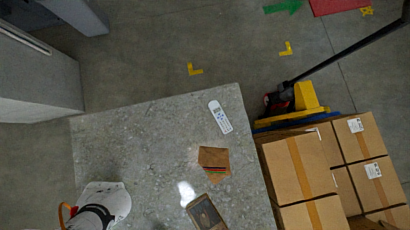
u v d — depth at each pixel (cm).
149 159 56.7
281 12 150.4
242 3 151.9
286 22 148.8
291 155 67.9
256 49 144.5
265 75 140.7
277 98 114.3
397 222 86.3
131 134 58.1
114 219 45.4
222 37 146.3
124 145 57.5
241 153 57.1
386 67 141.9
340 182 89.5
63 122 134.0
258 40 145.9
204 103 59.9
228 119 59.0
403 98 137.5
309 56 143.5
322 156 67.9
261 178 55.7
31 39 99.1
